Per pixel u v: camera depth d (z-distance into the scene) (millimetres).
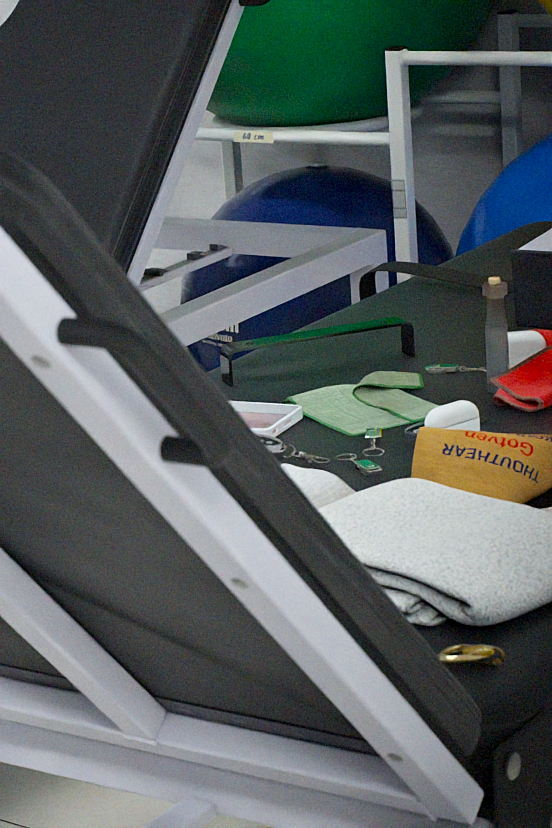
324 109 3609
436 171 4051
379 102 3620
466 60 3409
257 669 1522
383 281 3378
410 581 1744
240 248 3484
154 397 1225
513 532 1784
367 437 2180
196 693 1618
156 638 1549
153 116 2939
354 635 1407
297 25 3483
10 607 1531
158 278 3356
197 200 4367
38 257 1139
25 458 1361
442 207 4063
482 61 3395
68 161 2978
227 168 4128
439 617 1744
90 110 2999
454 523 1812
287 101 3594
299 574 1352
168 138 2939
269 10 3479
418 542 1780
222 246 3484
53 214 1139
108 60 3022
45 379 1182
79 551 1462
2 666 1745
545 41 3865
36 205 1130
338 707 1442
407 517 1830
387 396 2312
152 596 1480
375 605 1415
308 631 1358
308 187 3761
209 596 1439
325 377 2406
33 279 1131
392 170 3529
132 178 2913
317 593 1370
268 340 2412
